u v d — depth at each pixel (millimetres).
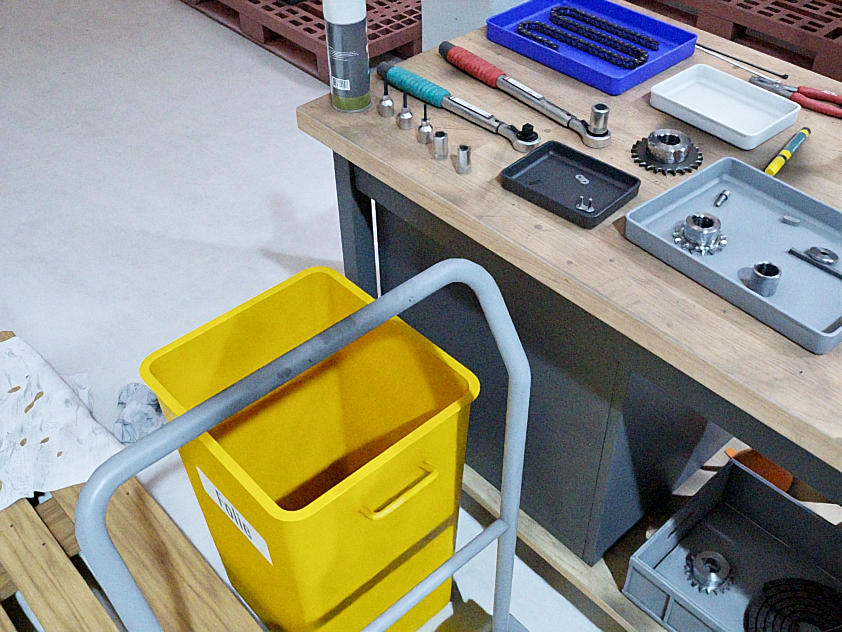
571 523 1588
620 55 1524
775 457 1081
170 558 1716
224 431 1630
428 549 1575
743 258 1147
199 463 1458
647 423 1426
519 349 1064
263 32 3543
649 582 1492
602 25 1625
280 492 1831
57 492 1834
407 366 1518
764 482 1595
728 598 1550
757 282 1083
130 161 3001
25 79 3435
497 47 1597
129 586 817
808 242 1169
